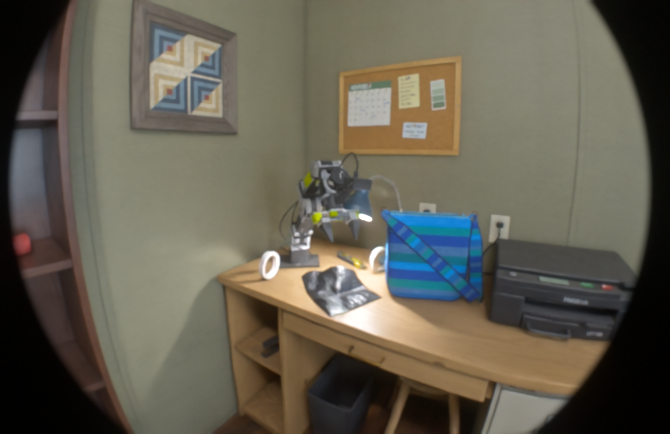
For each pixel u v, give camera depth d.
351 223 0.844
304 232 1.138
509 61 0.985
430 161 1.187
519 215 1.026
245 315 1.181
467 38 1.053
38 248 0.523
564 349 0.602
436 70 1.124
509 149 1.022
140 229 0.833
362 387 1.209
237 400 1.175
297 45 1.410
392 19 1.203
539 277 0.704
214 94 1.020
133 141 0.797
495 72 1.016
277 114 1.326
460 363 0.608
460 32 1.063
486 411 0.663
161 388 0.892
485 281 1.015
